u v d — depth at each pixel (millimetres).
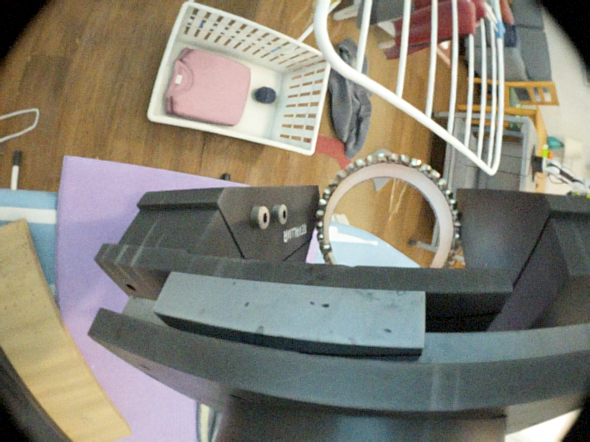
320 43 215
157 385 198
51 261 140
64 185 134
